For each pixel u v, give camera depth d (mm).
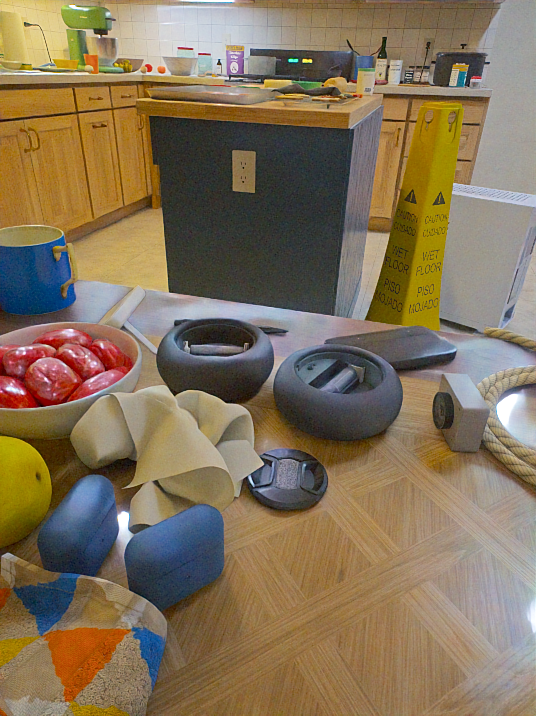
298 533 333
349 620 282
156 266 2888
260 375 453
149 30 3956
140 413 369
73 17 3215
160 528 271
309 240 1550
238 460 370
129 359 438
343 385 434
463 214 2098
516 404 471
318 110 1354
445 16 3442
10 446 304
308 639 272
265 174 1491
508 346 573
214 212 1587
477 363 537
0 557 311
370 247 3332
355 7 3546
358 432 396
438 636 277
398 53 3602
